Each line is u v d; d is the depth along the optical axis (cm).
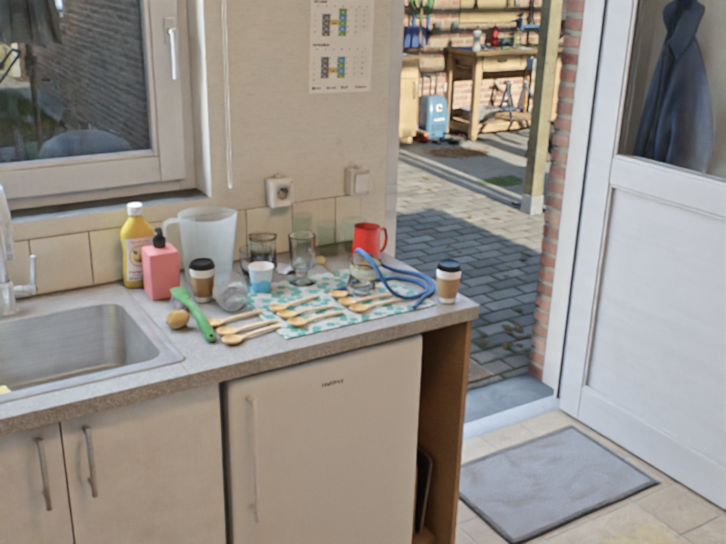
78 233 216.6
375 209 264.9
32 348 205.4
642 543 266.0
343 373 202.8
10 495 168.8
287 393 195.7
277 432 197.9
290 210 247.8
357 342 199.1
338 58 240.7
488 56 826.4
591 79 306.0
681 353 287.6
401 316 208.7
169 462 186.4
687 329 283.7
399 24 247.9
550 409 343.9
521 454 311.6
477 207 624.4
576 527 273.2
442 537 248.6
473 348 397.4
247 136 233.6
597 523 275.3
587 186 308.9
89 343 212.7
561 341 343.6
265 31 226.5
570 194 333.2
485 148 819.8
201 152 234.5
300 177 246.8
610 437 321.2
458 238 553.6
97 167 223.8
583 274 318.4
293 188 240.5
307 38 233.7
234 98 228.0
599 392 324.2
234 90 227.2
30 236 211.0
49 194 219.6
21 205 218.5
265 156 238.5
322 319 205.1
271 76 231.6
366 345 200.9
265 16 225.1
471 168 739.7
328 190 253.4
